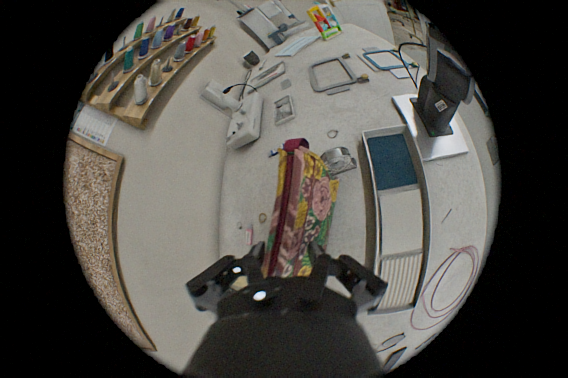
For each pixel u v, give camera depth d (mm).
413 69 150
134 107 151
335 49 317
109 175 117
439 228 104
